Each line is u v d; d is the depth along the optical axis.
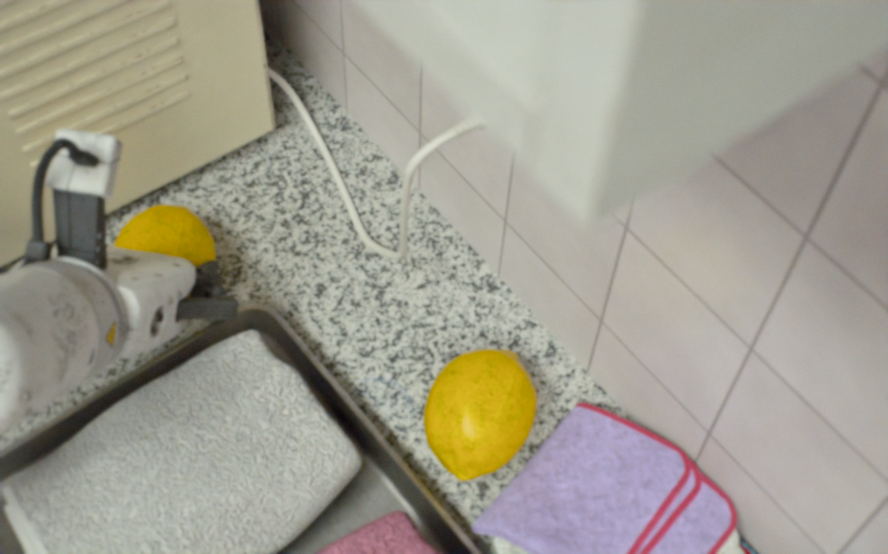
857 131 0.492
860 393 0.581
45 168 0.632
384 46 0.852
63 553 0.675
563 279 0.797
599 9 0.173
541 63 0.211
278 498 0.711
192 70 0.837
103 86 0.793
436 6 0.219
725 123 0.215
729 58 0.196
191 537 0.688
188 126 0.876
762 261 0.595
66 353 0.585
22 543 0.689
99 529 0.683
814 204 0.539
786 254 0.575
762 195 0.568
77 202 0.658
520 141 0.214
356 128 0.973
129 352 0.674
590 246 0.741
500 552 0.748
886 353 0.549
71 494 0.692
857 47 0.230
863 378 0.573
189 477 0.701
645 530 0.727
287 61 1.017
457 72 0.222
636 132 0.193
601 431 0.784
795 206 0.551
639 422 0.809
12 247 0.848
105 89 0.796
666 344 0.722
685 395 0.734
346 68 0.934
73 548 0.677
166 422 0.722
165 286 0.700
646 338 0.740
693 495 0.745
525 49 0.213
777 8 0.194
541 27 0.217
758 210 0.577
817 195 0.534
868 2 0.218
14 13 0.706
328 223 0.912
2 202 0.810
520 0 0.221
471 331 0.857
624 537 0.723
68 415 0.777
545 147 0.208
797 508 0.688
